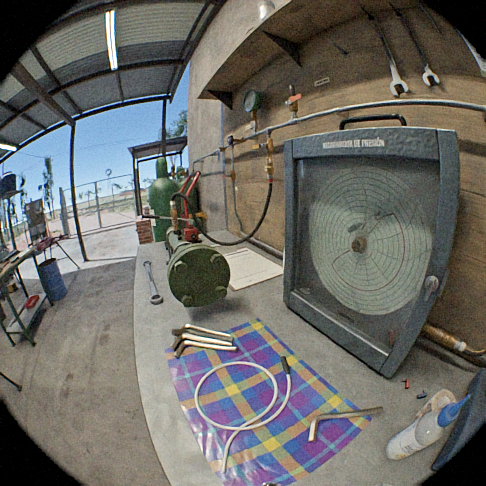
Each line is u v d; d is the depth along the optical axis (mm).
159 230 1234
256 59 526
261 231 884
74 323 1319
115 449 359
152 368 293
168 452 130
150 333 390
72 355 932
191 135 1826
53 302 1539
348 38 252
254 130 686
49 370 645
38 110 1018
